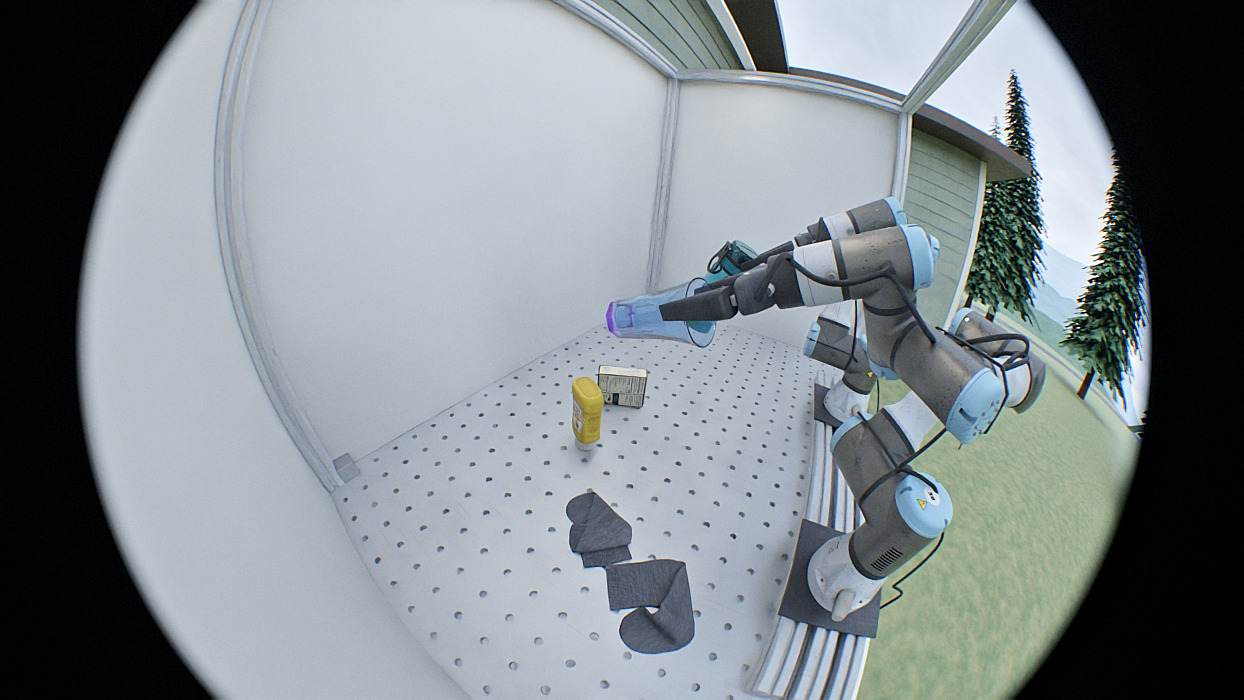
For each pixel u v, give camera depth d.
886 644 0.486
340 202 0.313
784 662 0.195
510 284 0.690
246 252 0.187
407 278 0.467
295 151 0.213
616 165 0.859
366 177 0.333
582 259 0.888
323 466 0.356
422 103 0.349
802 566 0.315
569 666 0.236
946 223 1.767
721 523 0.442
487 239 0.591
